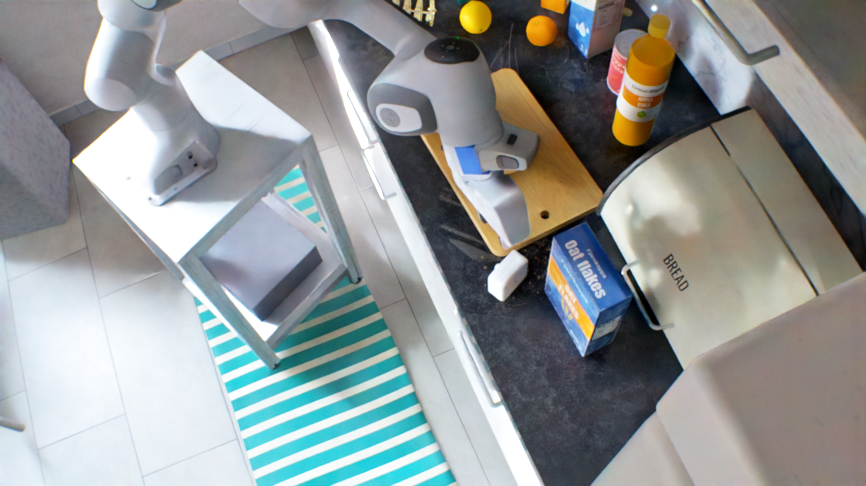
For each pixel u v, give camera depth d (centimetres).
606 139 137.9
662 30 111.9
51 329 226.9
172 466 206.3
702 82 140.6
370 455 204.2
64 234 241.7
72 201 247.1
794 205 109.3
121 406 214.8
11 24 218.4
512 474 200.2
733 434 20.6
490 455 202.8
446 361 215.2
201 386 216.2
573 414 116.6
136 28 118.1
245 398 213.1
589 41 141.5
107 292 231.3
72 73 245.7
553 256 112.4
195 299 227.6
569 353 120.9
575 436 115.1
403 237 233.0
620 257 127.6
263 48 270.1
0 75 211.2
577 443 114.6
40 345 224.7
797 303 103.3
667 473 26.8
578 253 106.4
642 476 29.5
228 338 221.5
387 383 212.8
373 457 204.0
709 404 21.2
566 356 120.7
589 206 130.1
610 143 137.5
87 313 228.5
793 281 104.7
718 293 109.1
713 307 109.5
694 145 115.8
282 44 270.3
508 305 125.1
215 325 223.5
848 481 19.6
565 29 149.8
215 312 210.2
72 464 207.8
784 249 106.8
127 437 210.6
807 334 21.5
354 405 210.6
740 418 20.6
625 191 121.9
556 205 130.6
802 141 117.7
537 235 128.4
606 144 137.4
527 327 123.3
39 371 221.0
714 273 109.9
